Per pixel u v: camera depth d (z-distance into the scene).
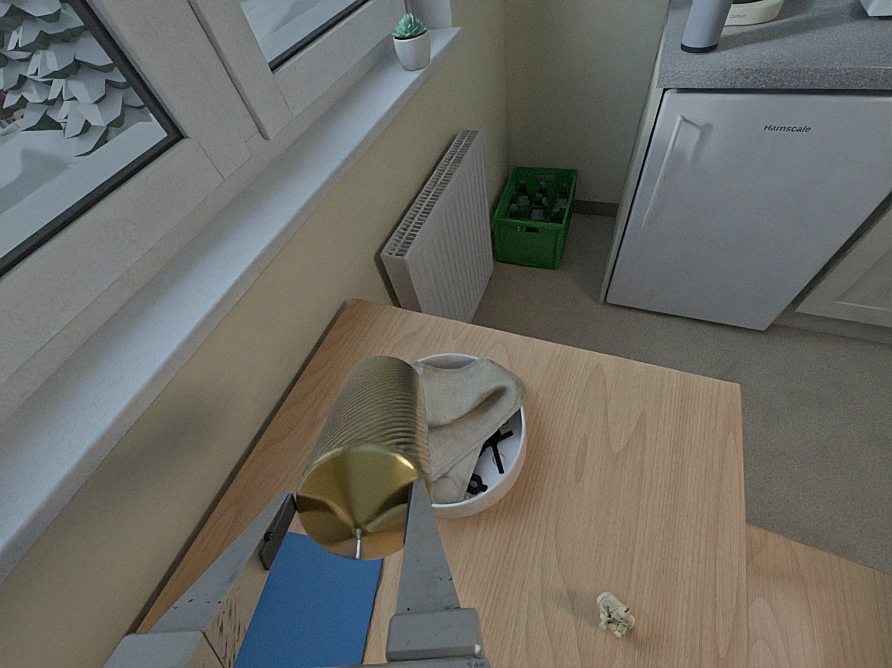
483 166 1.225
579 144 1.661
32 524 0.378
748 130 0.888
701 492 0.495
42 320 0.458
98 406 0.446
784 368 1.298
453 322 0.730
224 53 0.595
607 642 0.424
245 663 0.463
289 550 0.532
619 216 1.372
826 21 0.852
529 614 0.451
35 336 0.455
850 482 1.074
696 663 0.402
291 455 0.622
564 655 0.424
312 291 0.741
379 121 0.776
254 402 0.662
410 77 0.876
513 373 0.644
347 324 0.772
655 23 1.246
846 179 0.890
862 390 1.214
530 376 0.635
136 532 0.512
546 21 1.353
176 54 0.531
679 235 1.172
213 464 0.608
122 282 0.548
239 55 0.616
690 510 0.485
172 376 0.484
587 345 1.479
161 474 0.528
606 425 0.567
